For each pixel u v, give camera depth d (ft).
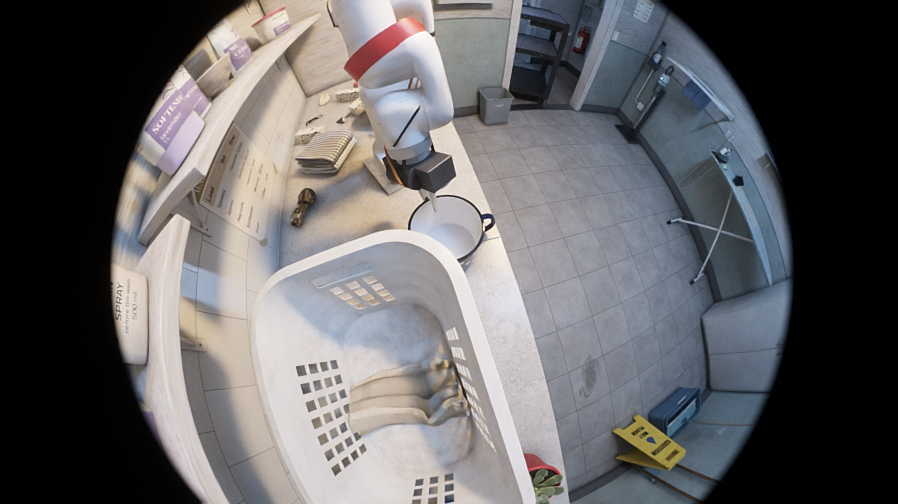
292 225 1.843
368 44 0.587
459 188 1.947
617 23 2.544
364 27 0.521
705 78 1.836
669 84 3.339
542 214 5.206
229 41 0.421
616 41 3.226
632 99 5.315
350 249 0.966
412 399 1.408
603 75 4.723
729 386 2.523
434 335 1.605
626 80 4.742
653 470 2.403
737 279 3.203
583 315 4.521
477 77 4.902
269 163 1.772
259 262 1.533
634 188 5.463
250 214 1.460
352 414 1.267
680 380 3.806
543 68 6.175
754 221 2.029
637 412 3.743
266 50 0.801
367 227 1.870
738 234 2.961
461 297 0.897
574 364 4.240
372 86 0.790
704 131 3.027
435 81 0.780
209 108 0.538
